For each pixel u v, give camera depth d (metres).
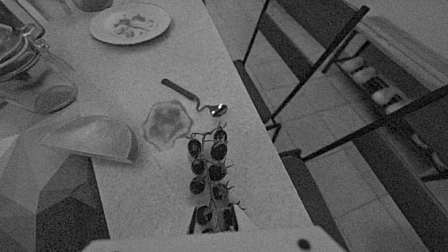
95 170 0.247
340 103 1.308
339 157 1.064
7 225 0.206
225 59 0.399
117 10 0.454
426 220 0.299
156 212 0.224
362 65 1.291
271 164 0.269
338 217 0.882
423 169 1.056
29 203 0.220
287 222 0.227
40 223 0.209
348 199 0.933
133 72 0.358
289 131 1.144
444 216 0.278
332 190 0.953
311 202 0.481
